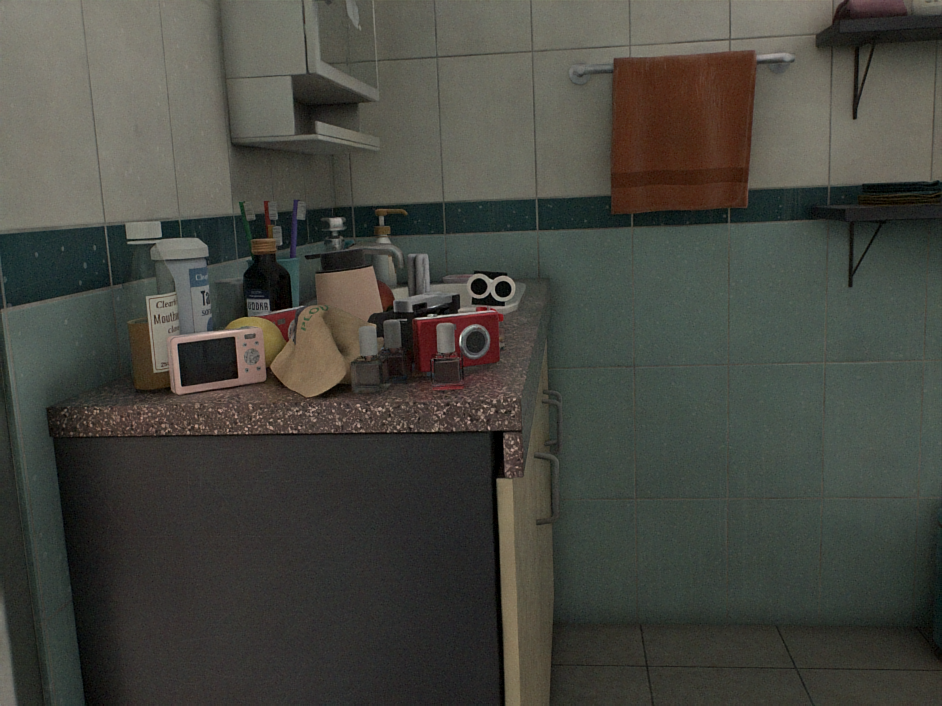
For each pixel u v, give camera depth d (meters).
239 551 0.915
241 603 0.924
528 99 1.960
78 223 0.974
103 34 1.036
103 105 1.032
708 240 1.971
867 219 1.700
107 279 1.032
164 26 1.193
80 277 0.975
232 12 1.382
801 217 1.942
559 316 2.033
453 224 2.023
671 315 2.006
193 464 0.904
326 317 0.955
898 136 1.894
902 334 1.961
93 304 1.000
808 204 1.936
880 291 1.951
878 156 1.905
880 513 2.032
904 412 1.989
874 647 1.983
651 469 2.070
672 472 2.066
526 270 2.023
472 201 2.010
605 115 1.949
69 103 0.962
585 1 1.914
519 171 1.988
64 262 0.945
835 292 1.961
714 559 2.090
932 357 1.963
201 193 1.300
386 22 1.964
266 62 1.389
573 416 2.068
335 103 1.829
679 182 1.874
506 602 0.901
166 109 1.193
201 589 0.926
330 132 1.468
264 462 0.896
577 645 2.047
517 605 0.902
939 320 1.948
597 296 2.016
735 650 1.996
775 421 2.022
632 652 2.006
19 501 0.870
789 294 1.972
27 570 0.882
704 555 2.091
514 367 1.006
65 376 0.942
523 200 1.998
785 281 1.968
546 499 1.789
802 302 1.972
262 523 0.907
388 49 1.974
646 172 1.889
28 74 0.890
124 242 1.073
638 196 1.892
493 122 1.976
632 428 2.058
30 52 0.894
